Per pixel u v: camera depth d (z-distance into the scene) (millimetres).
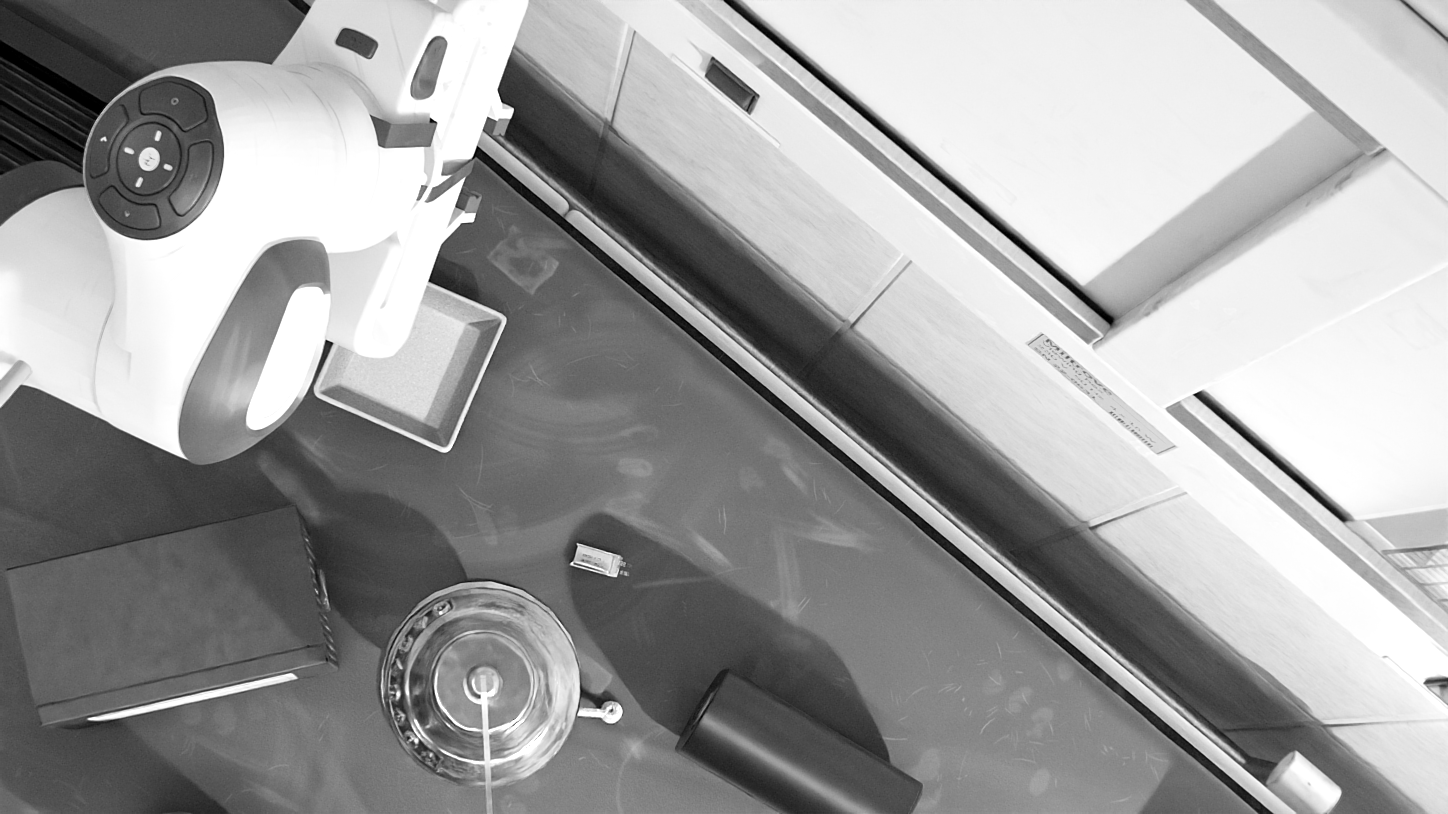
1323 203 965
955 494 2353
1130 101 1056
